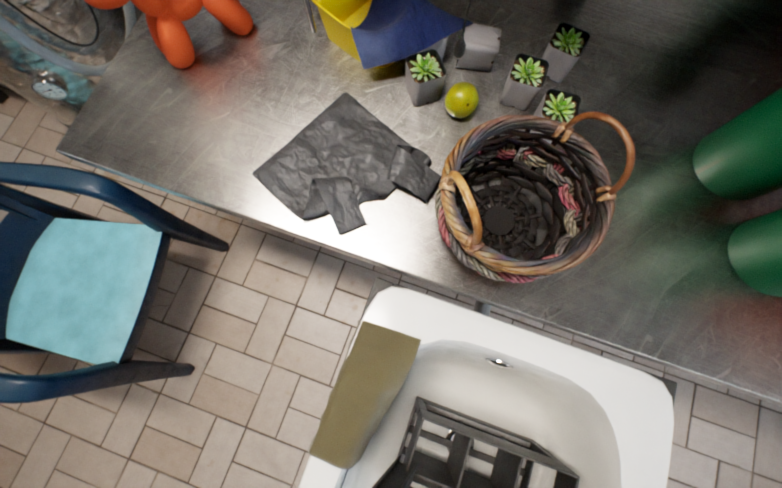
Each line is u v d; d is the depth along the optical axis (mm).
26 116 1678
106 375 969
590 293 677
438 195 615
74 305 1069
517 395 874
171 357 1420
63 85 903
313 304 1469
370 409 653
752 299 674
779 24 679
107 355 1024
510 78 699
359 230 708
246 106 774
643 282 682
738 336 658
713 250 697
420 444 859
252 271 1502
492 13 831
